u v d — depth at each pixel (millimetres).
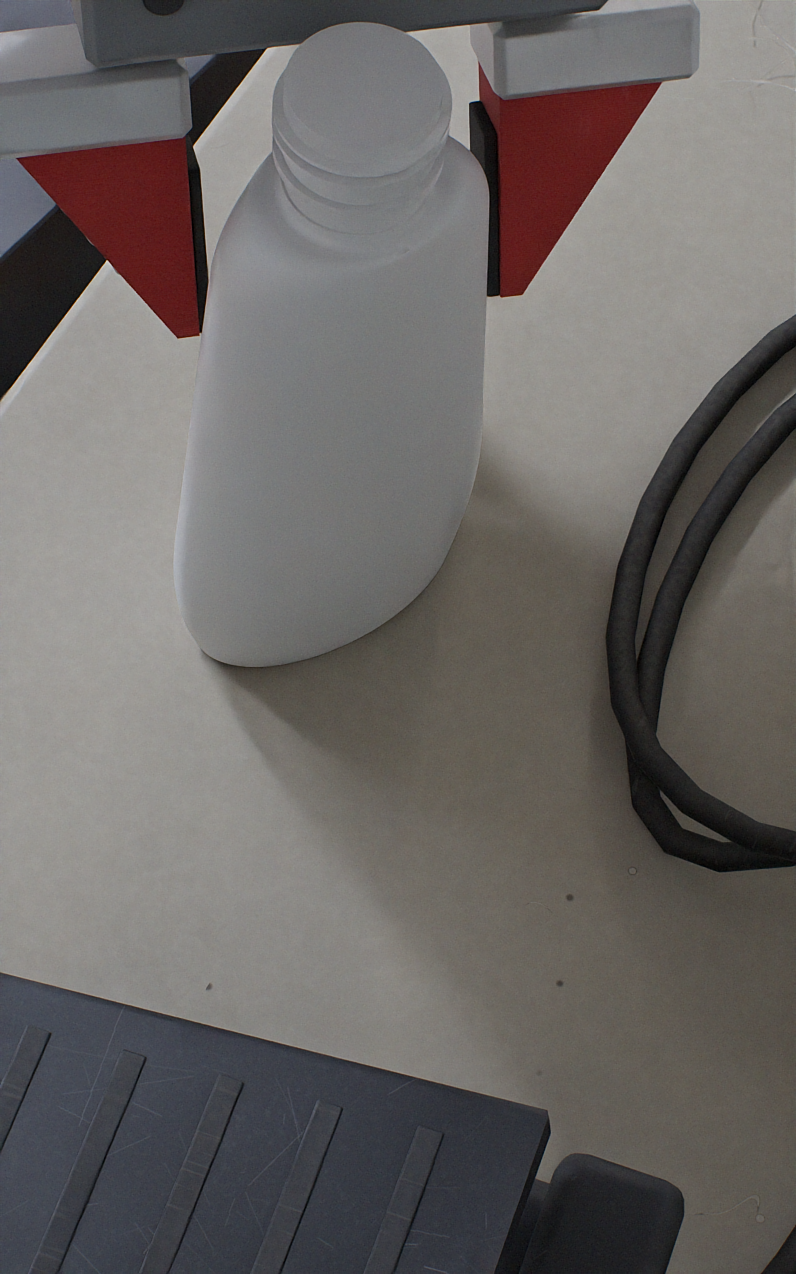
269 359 472
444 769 546
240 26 456
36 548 562
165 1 449
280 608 533
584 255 599
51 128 469
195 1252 462
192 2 452
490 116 492
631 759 545
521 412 582
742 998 530
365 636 558
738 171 611
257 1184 466
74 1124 476
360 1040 522
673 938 534
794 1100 522
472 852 539
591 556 568
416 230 462
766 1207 513
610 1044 524
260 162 604
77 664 551
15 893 530
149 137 473
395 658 556
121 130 471
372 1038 522
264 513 506
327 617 542
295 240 460
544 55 478
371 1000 525
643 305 595
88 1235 466
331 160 442
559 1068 522
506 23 476
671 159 611
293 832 539
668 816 539
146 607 557
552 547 569
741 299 597
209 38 456
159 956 527
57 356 581
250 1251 461
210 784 542
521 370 586
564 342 590
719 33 627
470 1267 455
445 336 489
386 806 542
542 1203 492
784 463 580
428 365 491
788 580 569
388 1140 467
